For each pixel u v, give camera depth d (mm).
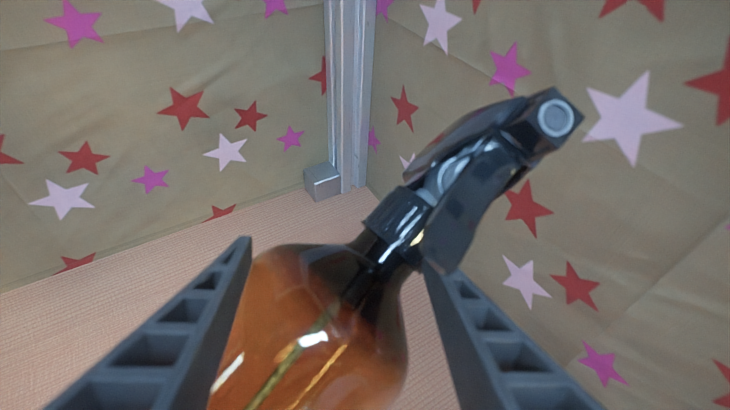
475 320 100
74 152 343
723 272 187
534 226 285
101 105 330
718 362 203
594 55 205
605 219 233
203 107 380
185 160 406
